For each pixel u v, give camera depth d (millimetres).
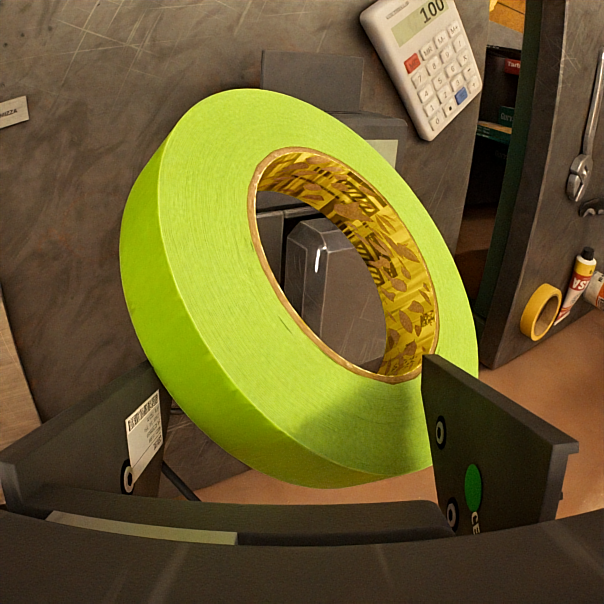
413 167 442
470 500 83
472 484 82
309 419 103
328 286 407
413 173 445
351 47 343
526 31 512
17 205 260
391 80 380
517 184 606
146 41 259
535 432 60
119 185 297
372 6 327
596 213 692
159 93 282
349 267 376
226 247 108
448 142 453
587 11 456
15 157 246
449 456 99
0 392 287
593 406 641
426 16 343
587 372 722
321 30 322
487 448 78
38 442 54
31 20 209
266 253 295
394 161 319
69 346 326
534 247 604
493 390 86
